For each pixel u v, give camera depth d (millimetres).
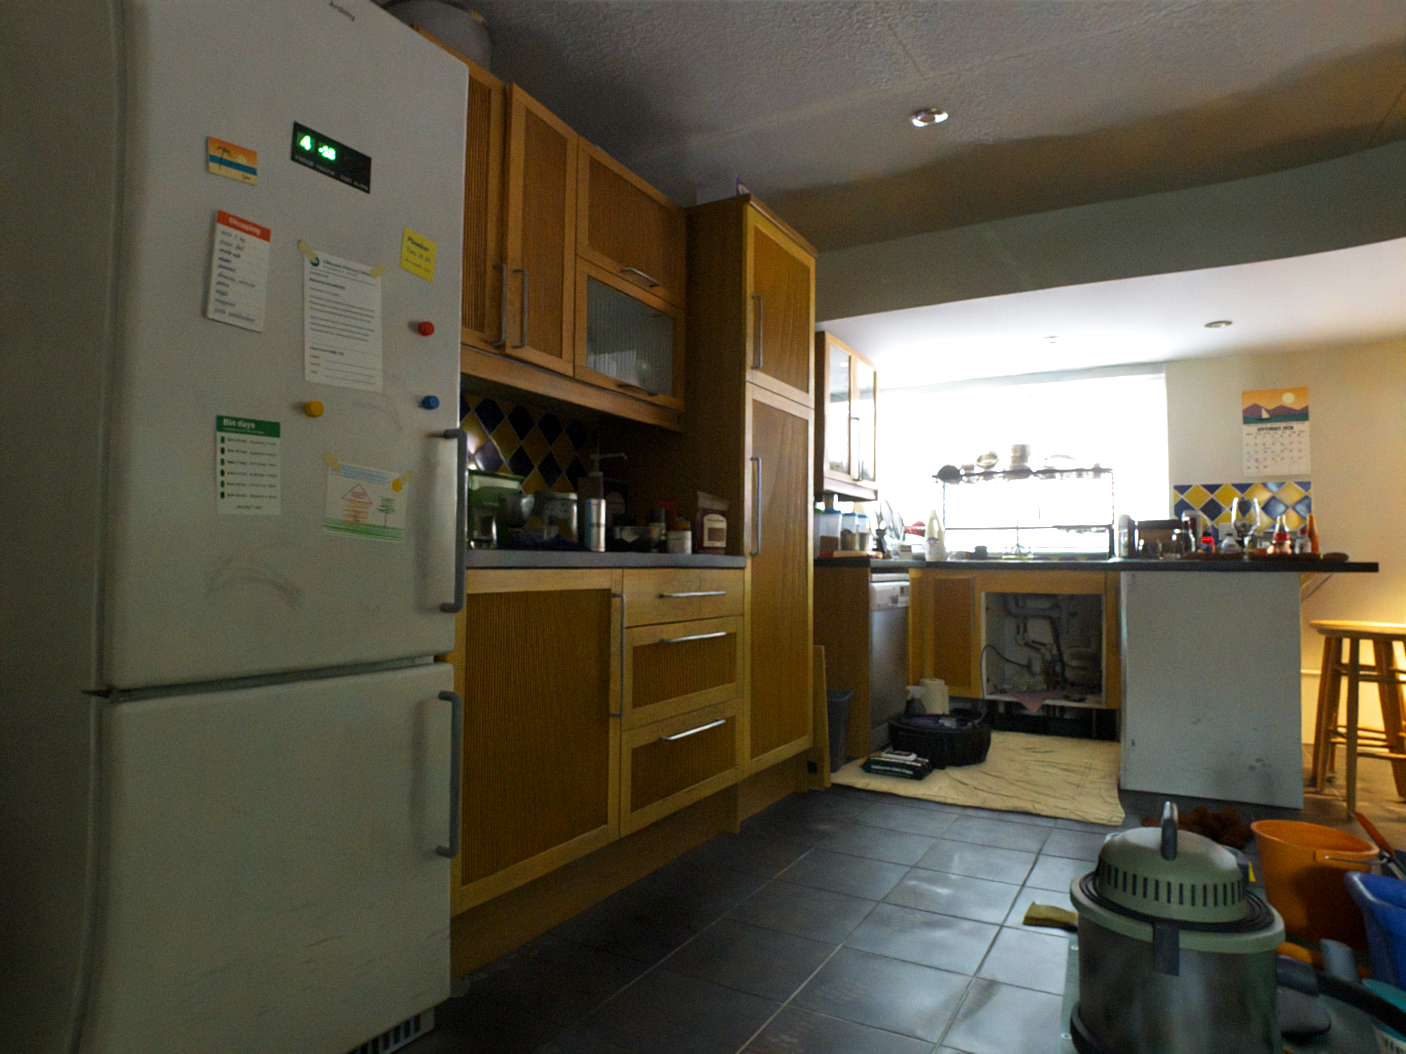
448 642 1541
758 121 2784
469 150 2011
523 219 2153
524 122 2146
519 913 1915
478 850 1722
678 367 2821
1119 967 1332
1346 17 2271
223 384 1181
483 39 2120
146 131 1086
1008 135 2837
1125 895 1362
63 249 1174
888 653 4094
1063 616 4512
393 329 1442
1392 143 2901
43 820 1138
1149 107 2621
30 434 1206
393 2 2030
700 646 2522
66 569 1129
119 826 1050
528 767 1856
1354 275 3195
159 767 1094
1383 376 4123
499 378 2107
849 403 4289
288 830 1258
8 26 1246
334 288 1339
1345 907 1929
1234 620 3124
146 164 1085
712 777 2569
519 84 2568
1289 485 4294
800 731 3163
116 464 1069
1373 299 3483
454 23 2043
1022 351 4460
